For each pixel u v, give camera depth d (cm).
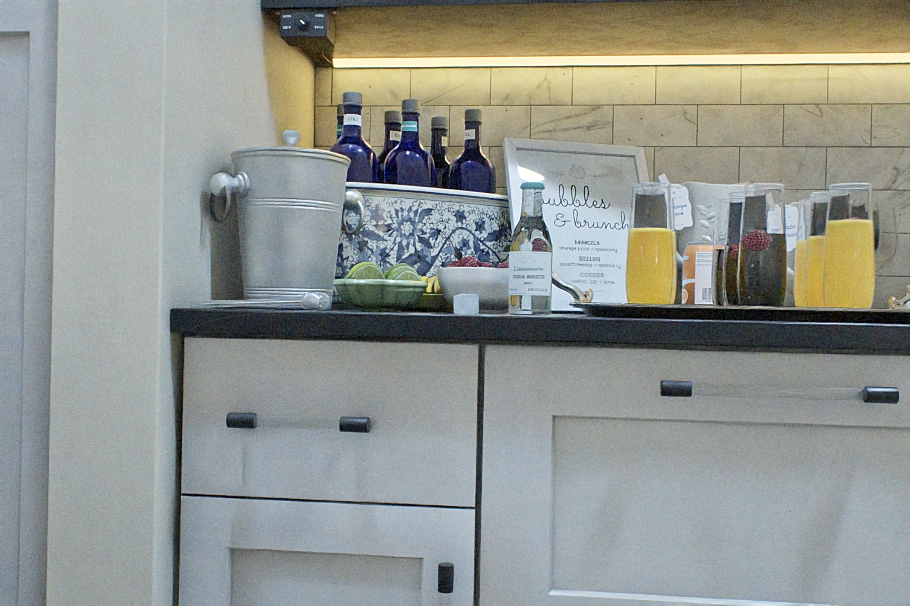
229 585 111.1
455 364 107.4
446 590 103.9
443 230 140.8
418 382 107.9
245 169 119.2
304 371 109.5
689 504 105.0
